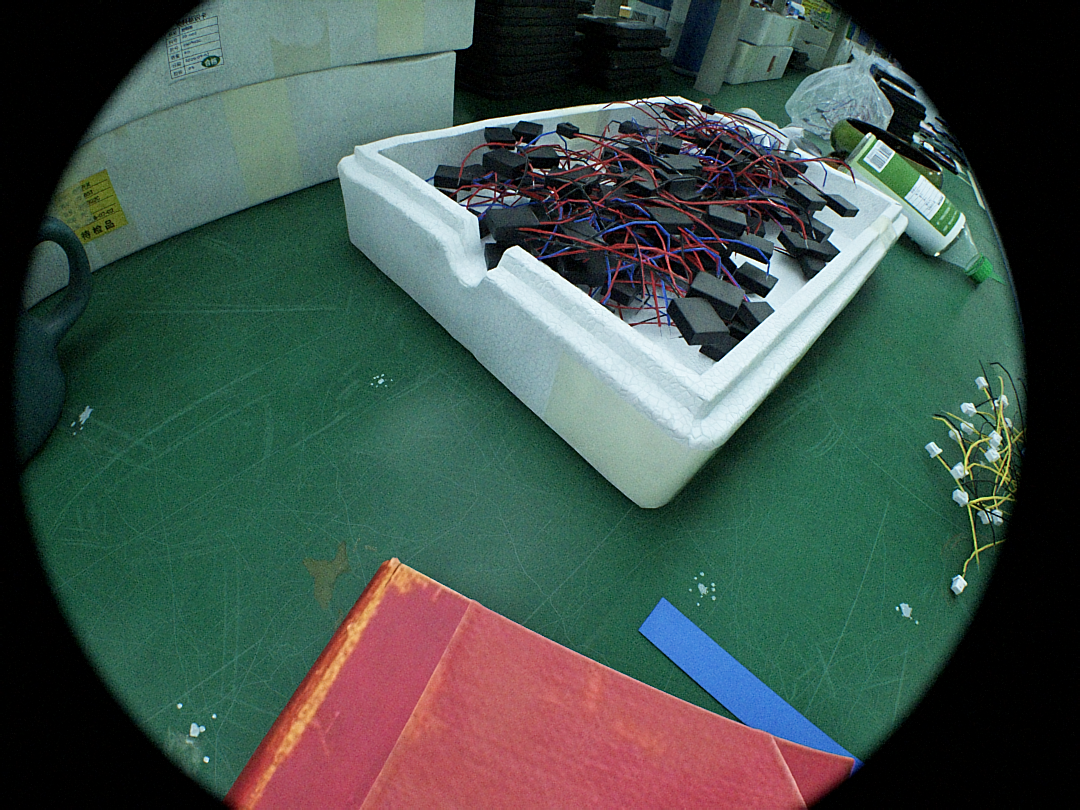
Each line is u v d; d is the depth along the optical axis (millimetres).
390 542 178
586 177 231
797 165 359
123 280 259
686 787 107
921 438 256
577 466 213
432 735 110
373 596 133
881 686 158
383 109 358
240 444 197
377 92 344
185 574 158
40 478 168
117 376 211
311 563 169
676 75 844
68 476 172
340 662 119
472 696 118
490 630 130
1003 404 223
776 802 104
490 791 103
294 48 272
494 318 212
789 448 237
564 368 190
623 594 176
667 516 202
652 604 175
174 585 154
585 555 185
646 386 168
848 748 141
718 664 161
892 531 209
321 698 112
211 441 196
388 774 102
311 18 266
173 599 151
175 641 142
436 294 245
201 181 285
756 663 163
